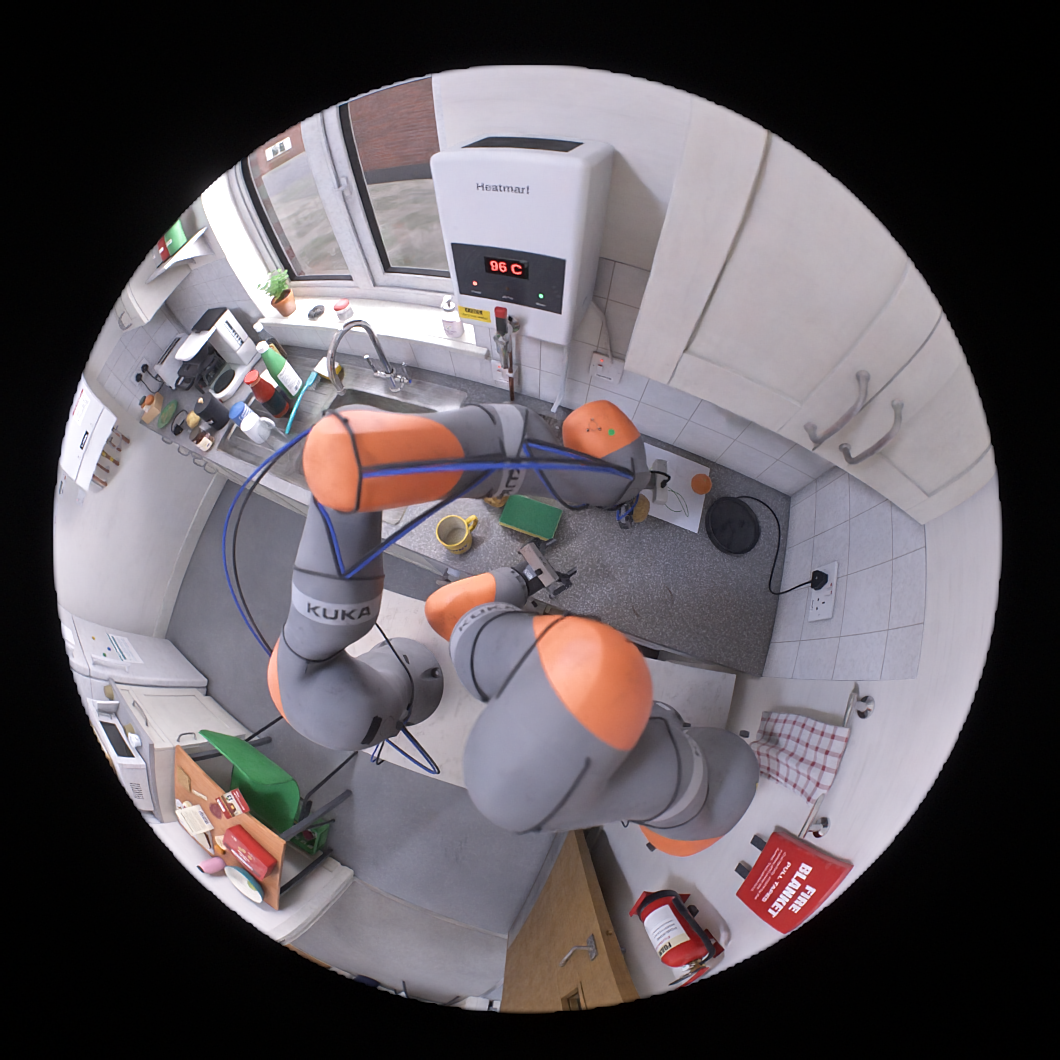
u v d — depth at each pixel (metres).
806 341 0.312
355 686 0.505
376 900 1.302
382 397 1.138
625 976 0.346
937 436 0.270
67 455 0.504
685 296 0.337
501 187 0.355
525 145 0.311
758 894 0.371
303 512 1.732
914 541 0.445
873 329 0.231
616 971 0.377
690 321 0.366
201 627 1.767
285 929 0.552
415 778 1.567
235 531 0.440
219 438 1.110
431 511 0.436
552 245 0.434
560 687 0.278
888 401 0.294
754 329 0.339
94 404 0.659
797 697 0.680
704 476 0.980
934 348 0.170
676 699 0.871
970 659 0.199
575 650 0.301
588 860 1.010
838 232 0.163
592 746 0.257
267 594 1.840
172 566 1.753
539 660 0.313
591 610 0.925
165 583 1.707
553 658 0.305
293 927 0.615
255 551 1.917
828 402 0.361
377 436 0.349
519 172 0.326
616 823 1.293
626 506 0.754
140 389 1.109
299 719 0.462
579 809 0.274
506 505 0.978
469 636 0.452
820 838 0.364
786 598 0.882
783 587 0.916
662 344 0.418
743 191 0.187
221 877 0.626
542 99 0.269
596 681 0.273
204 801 0.834
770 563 0.955
